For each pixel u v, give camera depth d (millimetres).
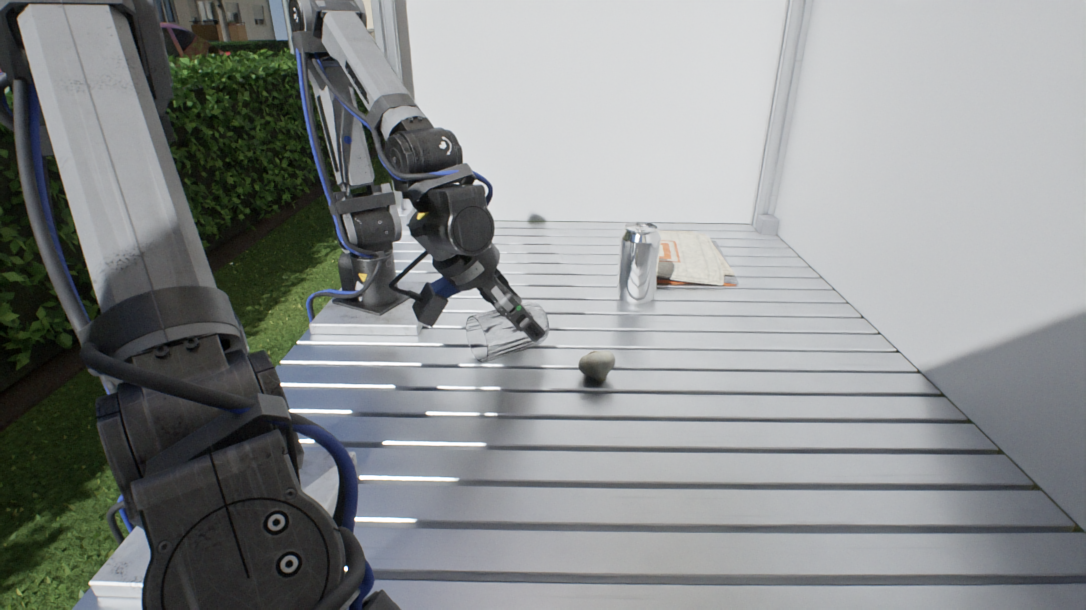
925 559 468
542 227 1271
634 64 1157
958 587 443
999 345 600
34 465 1684
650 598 436
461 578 460
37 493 1580
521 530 509
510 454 586
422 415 650
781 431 623
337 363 746
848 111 931
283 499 188
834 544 483
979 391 629
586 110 1200
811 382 712
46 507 1534
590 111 1201
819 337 819
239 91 3503
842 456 586
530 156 1246
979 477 557
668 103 1191
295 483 192
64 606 1265
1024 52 567
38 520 1491
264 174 3757
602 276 1018
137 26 310
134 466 222
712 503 526
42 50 268
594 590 442
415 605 429
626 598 436
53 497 1568
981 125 629
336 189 4723
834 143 979
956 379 667
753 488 554
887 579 456
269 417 214
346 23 676
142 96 285
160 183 272
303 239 3571
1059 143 526
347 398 673
